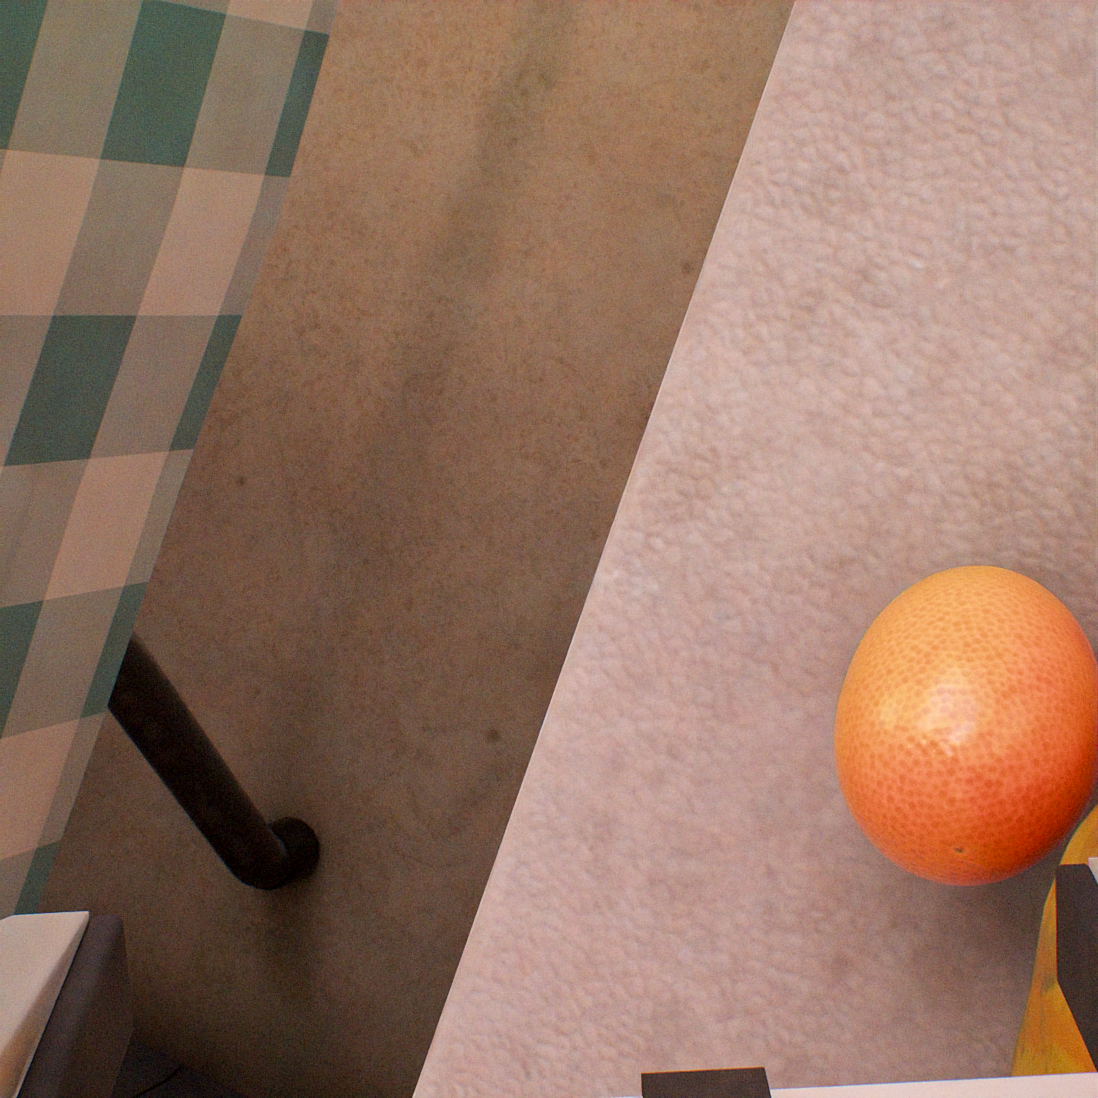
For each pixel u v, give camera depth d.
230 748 1.292
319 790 1.277
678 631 0.317
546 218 1.215
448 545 1.244
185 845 1.304
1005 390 0.301
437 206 1.233
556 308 1.216
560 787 0.324
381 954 1.272
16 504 0.573
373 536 1.257
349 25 1.241
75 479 0.591
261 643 1.282
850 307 0.307
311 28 0.607
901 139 0.303
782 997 0.316
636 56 1.194
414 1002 1.268
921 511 0.306
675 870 0.320
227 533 1.283
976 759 0.270
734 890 0.317
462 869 1.254
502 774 1.243
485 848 1.249
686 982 0.320
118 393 0.592
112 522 0.613
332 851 1.277
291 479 1.269
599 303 1.209
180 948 1.310
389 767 1.263
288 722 1.280
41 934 0.162
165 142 0.568
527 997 0.328
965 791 0.270
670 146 1.192
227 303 0.619
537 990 0.327
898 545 0.307
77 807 1.324
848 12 0.304
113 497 0.609
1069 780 0.274
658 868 0.320
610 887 0.323
